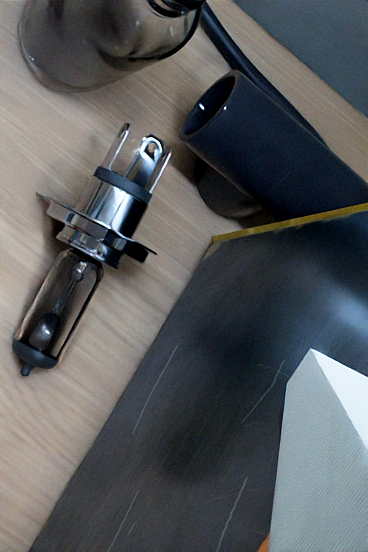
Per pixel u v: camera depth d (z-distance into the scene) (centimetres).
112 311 54.4
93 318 54.0
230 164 52.6
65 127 54.1
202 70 56.9
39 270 53.2
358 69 61.7
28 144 53.4
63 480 53.0
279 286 48.7
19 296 52.8
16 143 53.2
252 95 52.2
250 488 41.9
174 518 44.4
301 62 59.0
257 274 50.7
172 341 53.0
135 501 47.3
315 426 6.8
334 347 43.1
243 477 42.6
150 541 44.7
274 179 52.7
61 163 53.9
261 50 58.2
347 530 5.5
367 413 6.7
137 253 51.0
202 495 43.9
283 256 49.9
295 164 52.7
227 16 57.6
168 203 55.8
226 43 56.8
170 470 46.6
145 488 47.3
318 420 6.8
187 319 53.2
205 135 52.0
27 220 53.2
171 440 48.0
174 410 49.2
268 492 40.9
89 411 53.6
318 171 53.0
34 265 53.1
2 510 51.8
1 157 52.9
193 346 51.2
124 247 50.6
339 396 6.7
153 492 46.6
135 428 50.8
